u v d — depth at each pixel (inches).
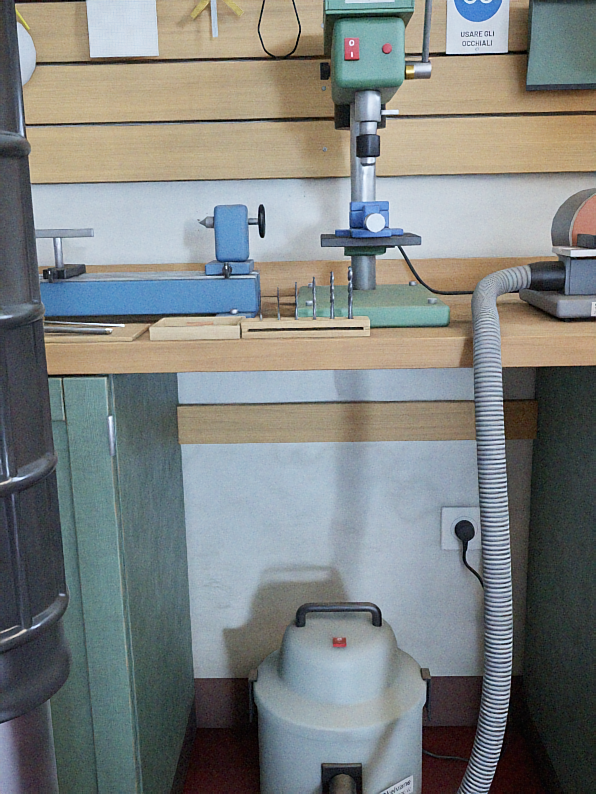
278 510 63.33
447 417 59.86
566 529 53.16
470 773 39.23
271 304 54.55
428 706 54.49
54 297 46.78
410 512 63.18
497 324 39.51
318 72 55.57
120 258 59.32
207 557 64.29
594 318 45.45
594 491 47.56
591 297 44.64
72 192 58.36
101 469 42.20
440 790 59.87
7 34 6.90
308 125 56.33
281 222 58.56
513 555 63.81
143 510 48.53
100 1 53.58
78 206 58.57
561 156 56.49
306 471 62.60
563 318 44.59
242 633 65.67
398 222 58.42
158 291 46.60
